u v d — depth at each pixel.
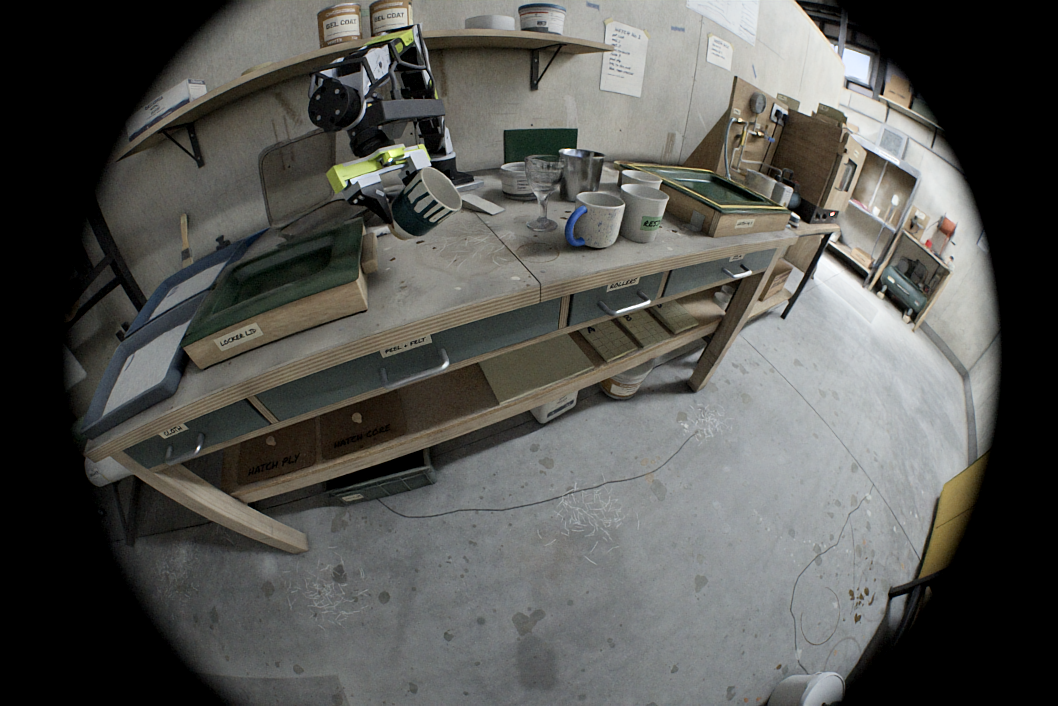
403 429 0.742
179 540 0.654
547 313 0.530
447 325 0.424
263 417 0.393
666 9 0.649
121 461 0.236
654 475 1.087
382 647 0.627
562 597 0.792
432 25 0.535
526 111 0.856
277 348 0.349
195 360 0.295
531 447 1.174
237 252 0.544
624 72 0.841
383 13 0.381
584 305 0.559
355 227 0.470
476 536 0.930
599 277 0.492
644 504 1.009
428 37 0.452
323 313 0.368
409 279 0.456
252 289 0.391
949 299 1.465
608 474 1.096
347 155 0.718
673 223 0.654
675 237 0.596
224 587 0.606
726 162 0.900
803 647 0.512
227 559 0.691
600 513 0.992
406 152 0.378
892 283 2.107
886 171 1.729
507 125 0.871
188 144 0.396
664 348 1.023
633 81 0.879
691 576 0.808
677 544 0.895
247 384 0.317
